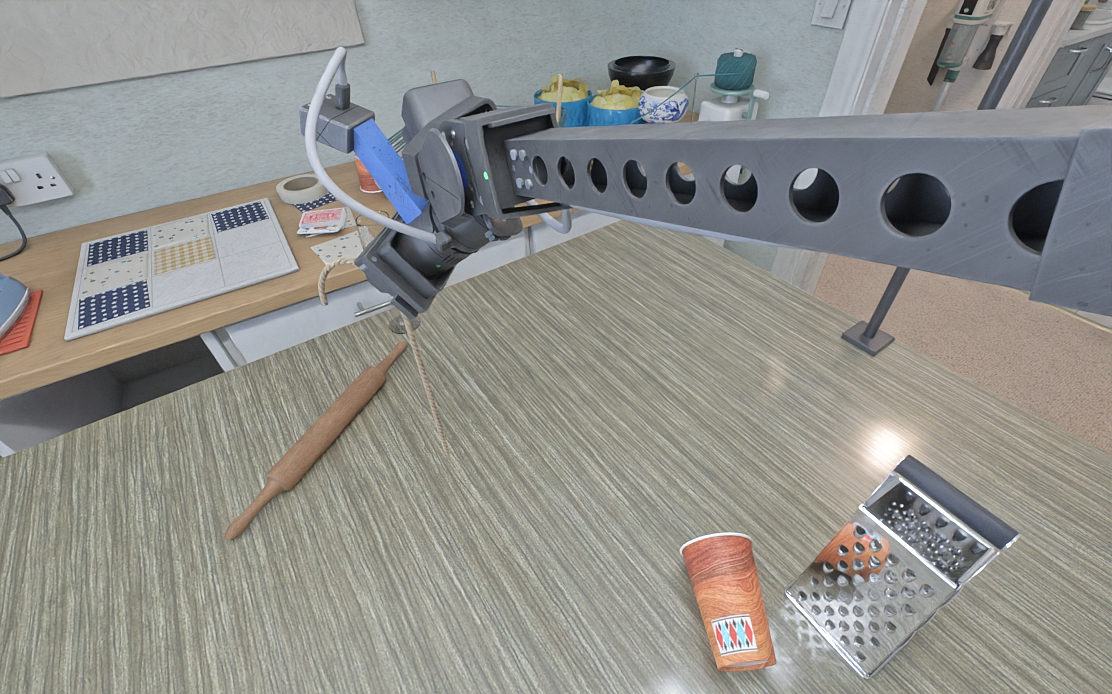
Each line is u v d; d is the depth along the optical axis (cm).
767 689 48.7
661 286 98.9
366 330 91.6
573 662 51.0
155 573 59.2
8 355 79.9
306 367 84.8
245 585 57.8
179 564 59.9
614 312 93.2
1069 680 48.5
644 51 167.8
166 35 103.8
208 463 70.7
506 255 117.1
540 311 94.2
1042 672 49.1
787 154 14.5
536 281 101.5
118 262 98.4
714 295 96.2
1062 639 51.1
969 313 219.3
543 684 49.6
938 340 207.1
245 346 96.0
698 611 54.2
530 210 31.2
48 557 61.1
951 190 11.4
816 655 50.7
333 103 40.2
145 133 111.9
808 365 81.4
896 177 12.3
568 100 139.2
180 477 69.1
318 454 69.0
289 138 127.2
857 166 13.0
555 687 49.4
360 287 101.9
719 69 125.8
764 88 136.5
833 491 64.4
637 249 109.4
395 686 49.9
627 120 132.7
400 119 138.8
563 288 99.4
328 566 59.1
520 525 62.2
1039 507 61.9
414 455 70.6
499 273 104.1
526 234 119.0
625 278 101.3
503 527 62.1
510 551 59.8
